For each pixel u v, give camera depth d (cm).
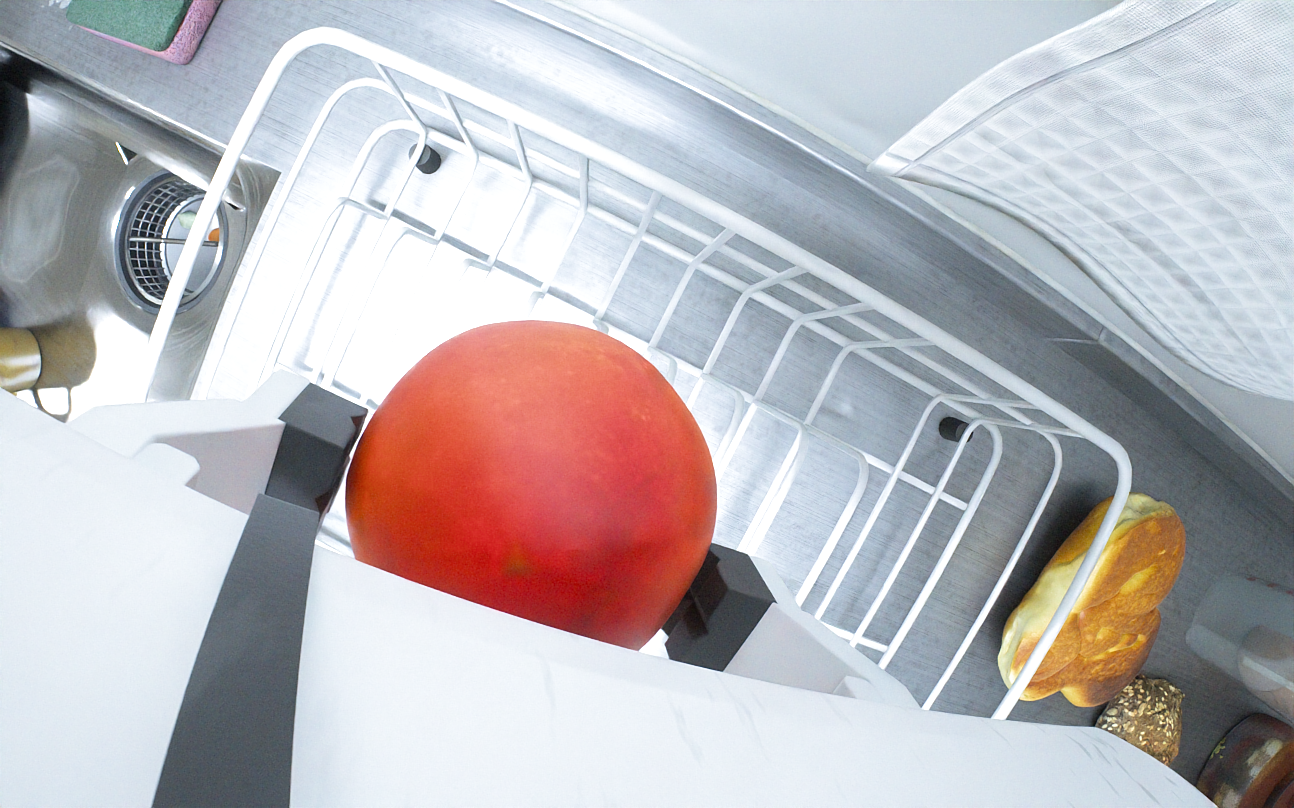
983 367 22.2
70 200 47.5
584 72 31.4
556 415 7.4
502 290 32.6
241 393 32.0
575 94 32.1
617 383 8.1
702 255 27.7
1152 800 5.9
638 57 27.4
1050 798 5.2
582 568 6.9
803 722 5.0
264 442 6.8
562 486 7.0
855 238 33.7
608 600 7.2
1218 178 7.7
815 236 33.5
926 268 34.1
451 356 8.1
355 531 7.7
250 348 31.8
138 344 49.1
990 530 35.5
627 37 27.2
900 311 21.8
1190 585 37.4
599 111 32.3
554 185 32.4
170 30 27.2
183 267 20.0
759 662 9.1
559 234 32.6
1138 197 9.7
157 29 27.0
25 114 46.1
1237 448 31.4
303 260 22.3
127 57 29.8
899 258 33.9
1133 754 7.0
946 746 5.6
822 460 34.4
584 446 7.3
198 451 5.8
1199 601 37.6
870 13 17.6
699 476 8.4
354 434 7.9
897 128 24.0
